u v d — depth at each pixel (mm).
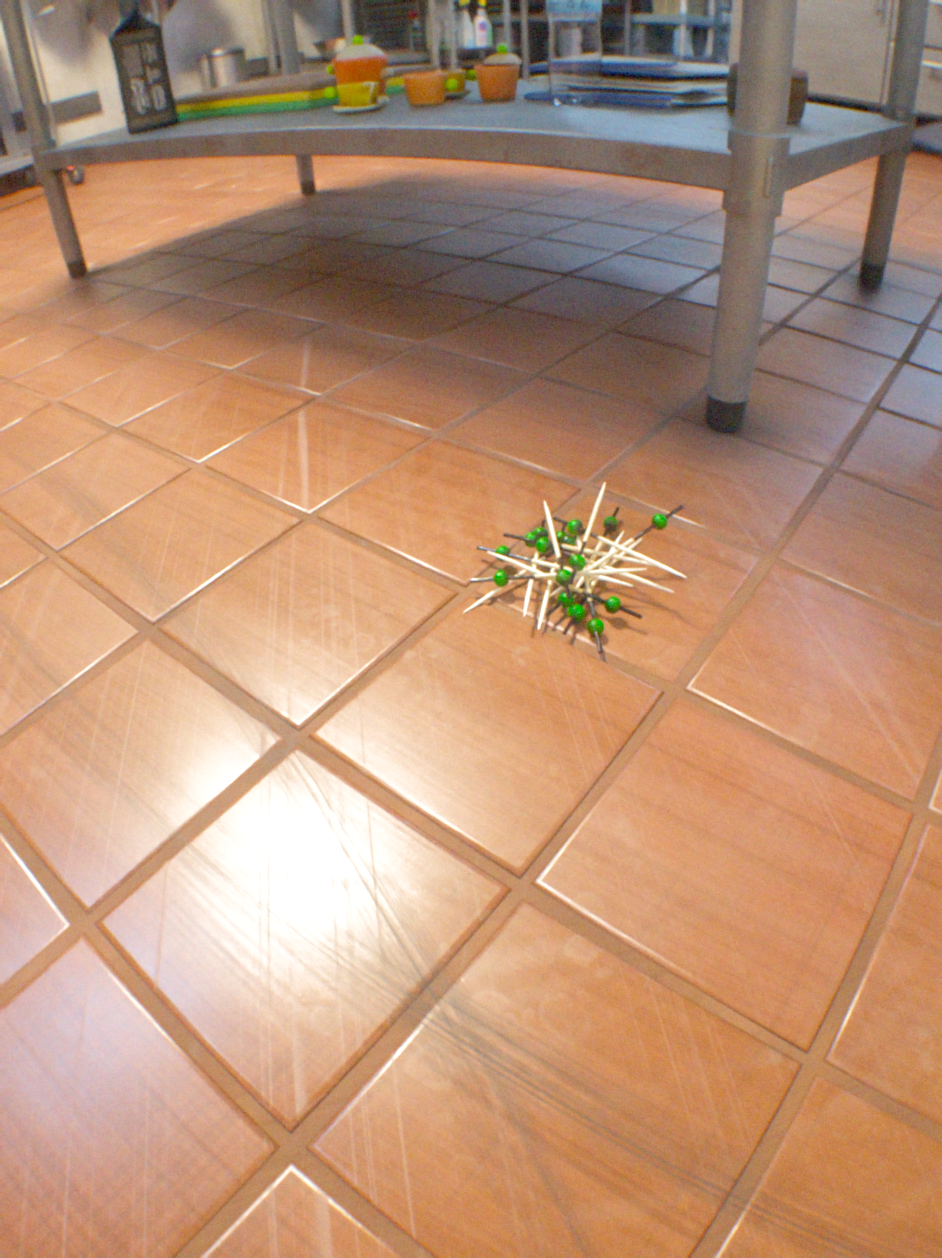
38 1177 264
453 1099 293
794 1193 250
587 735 433
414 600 527
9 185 2634
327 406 757
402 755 430
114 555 593
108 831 401
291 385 803
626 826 388
